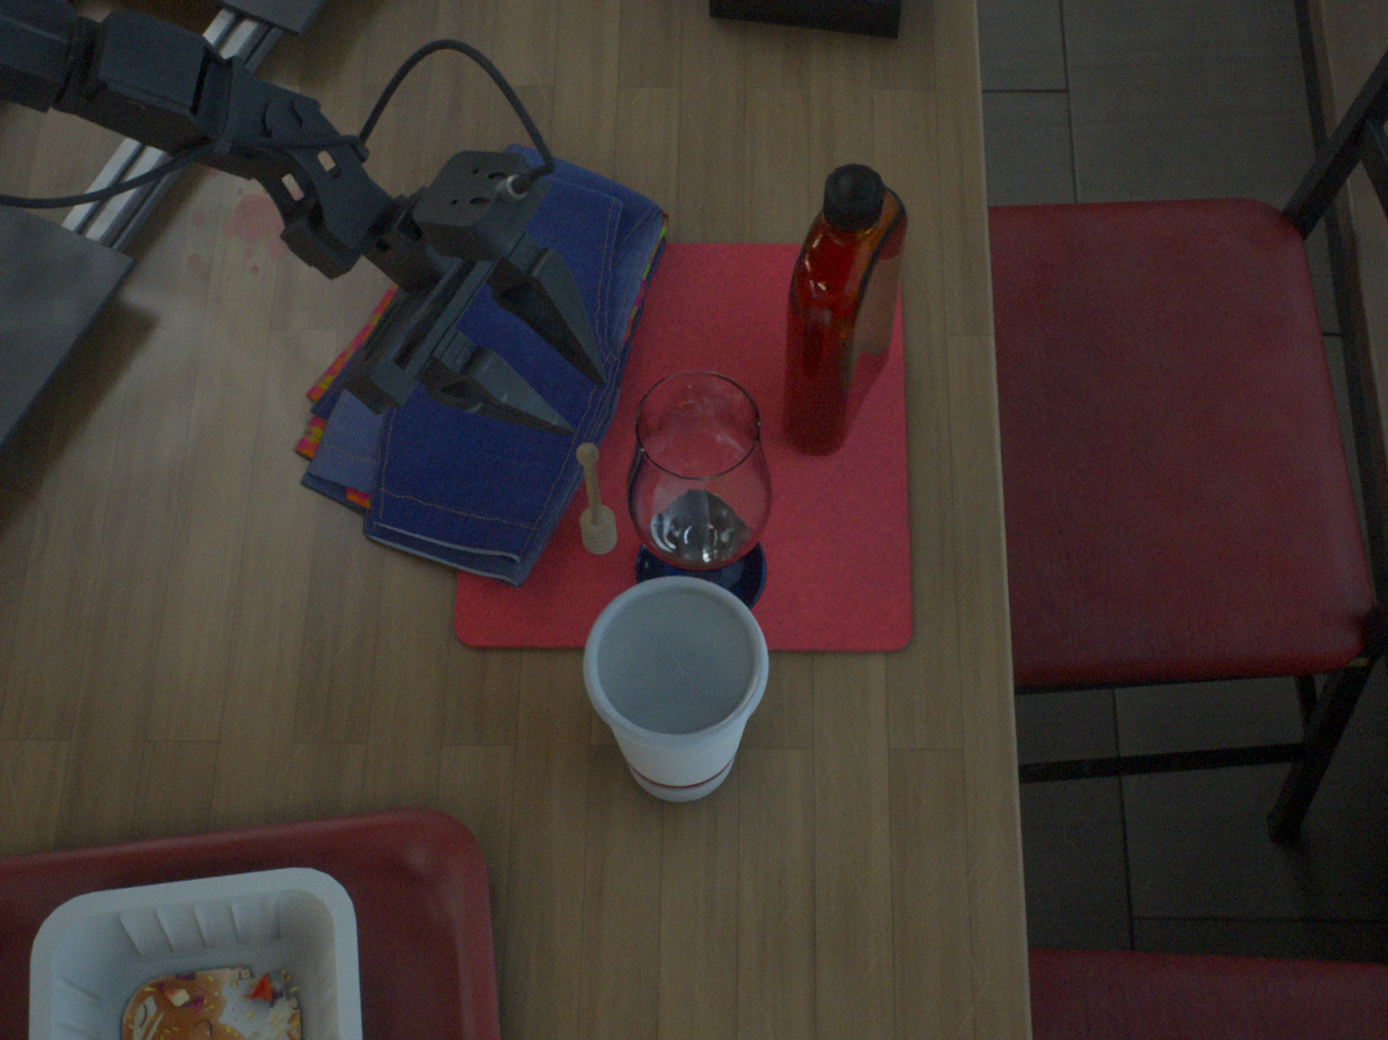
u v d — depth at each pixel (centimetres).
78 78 99.0
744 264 134.1
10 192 137.4
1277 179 227.5
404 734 120.5
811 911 115.8
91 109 100.6
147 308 133.4
